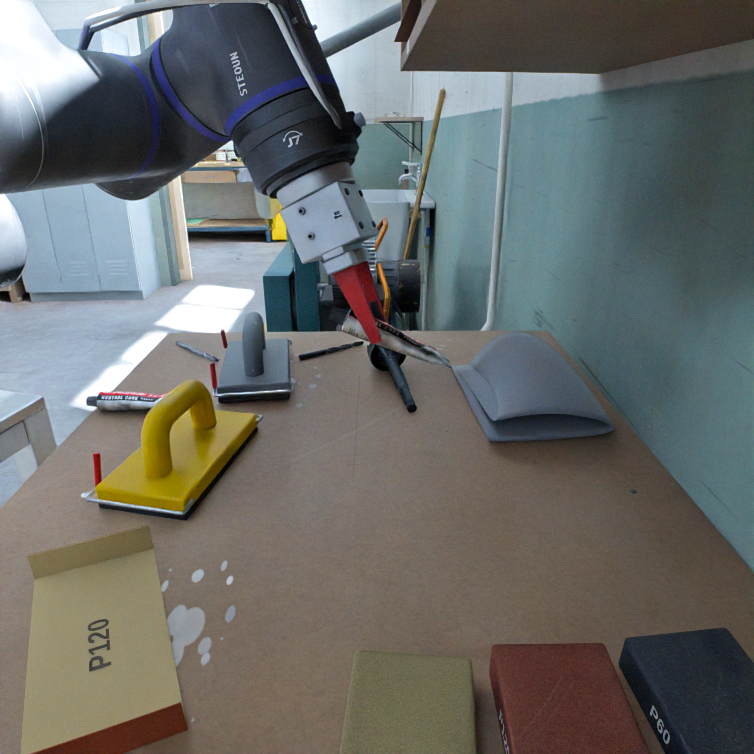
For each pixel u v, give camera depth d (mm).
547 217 914
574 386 618
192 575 415
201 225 6192
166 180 536
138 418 643
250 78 418
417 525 468
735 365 437
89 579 407
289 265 1456
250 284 4580
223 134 485
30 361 3079
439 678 307
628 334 627
